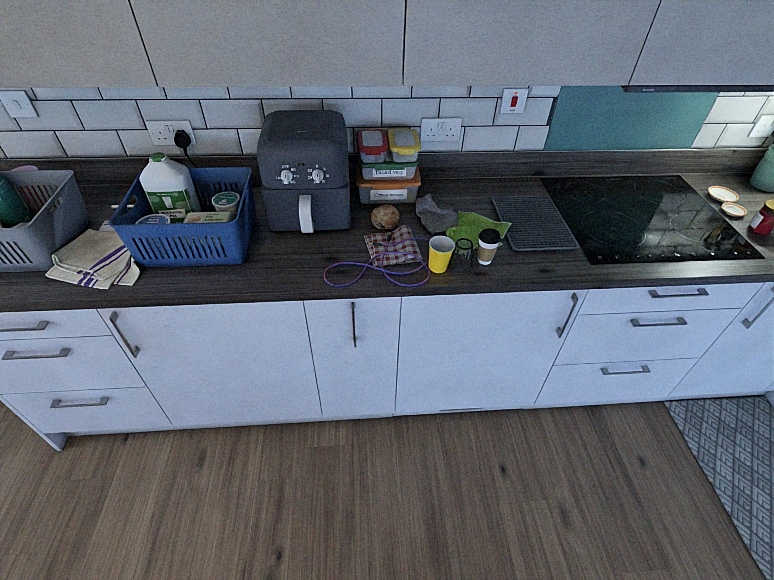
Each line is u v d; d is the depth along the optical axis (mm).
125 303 1256
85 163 1586
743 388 1943
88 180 1633
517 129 1641
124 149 1577
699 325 1588
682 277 1368
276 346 1481
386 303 1376
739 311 1548
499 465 1859
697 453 1909
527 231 1489
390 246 1427
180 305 1279
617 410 2058
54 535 1629
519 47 1079
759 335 1663
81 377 1515
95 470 1801
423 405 1828
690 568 1606
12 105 1431
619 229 1529
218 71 1064
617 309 1487
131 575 1546
